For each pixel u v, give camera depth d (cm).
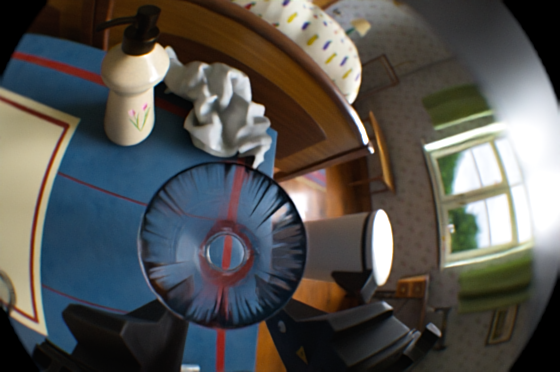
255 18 23.2
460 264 95.2
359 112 239.6
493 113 79.4
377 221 58.8
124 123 14.0
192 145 25.0
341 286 63.2
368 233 56.1
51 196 9.6
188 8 19.3
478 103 86.0
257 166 32.7
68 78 10.4
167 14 19.3
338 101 41.4
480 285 61.2
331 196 153.2
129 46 7.2
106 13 12.1
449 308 75.7
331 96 40.4
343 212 163.0
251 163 31.9
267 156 35.2
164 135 22.1
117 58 7.7
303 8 30.2
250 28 25.0
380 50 161.2
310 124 52.4
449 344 66.2
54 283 7.4
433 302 102.7
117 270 14.5
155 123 21.3
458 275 92.9
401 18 106.3
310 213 128.9
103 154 15.7
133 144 17.9
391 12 104.6
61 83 9.5
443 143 139.6
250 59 32.8
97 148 15.1
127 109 12.7
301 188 127.7
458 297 80.2
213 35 26.3
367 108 229.4
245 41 28.3
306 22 32.5
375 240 54.4
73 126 12.3
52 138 9.7
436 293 104.3
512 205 64.5
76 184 12.6
